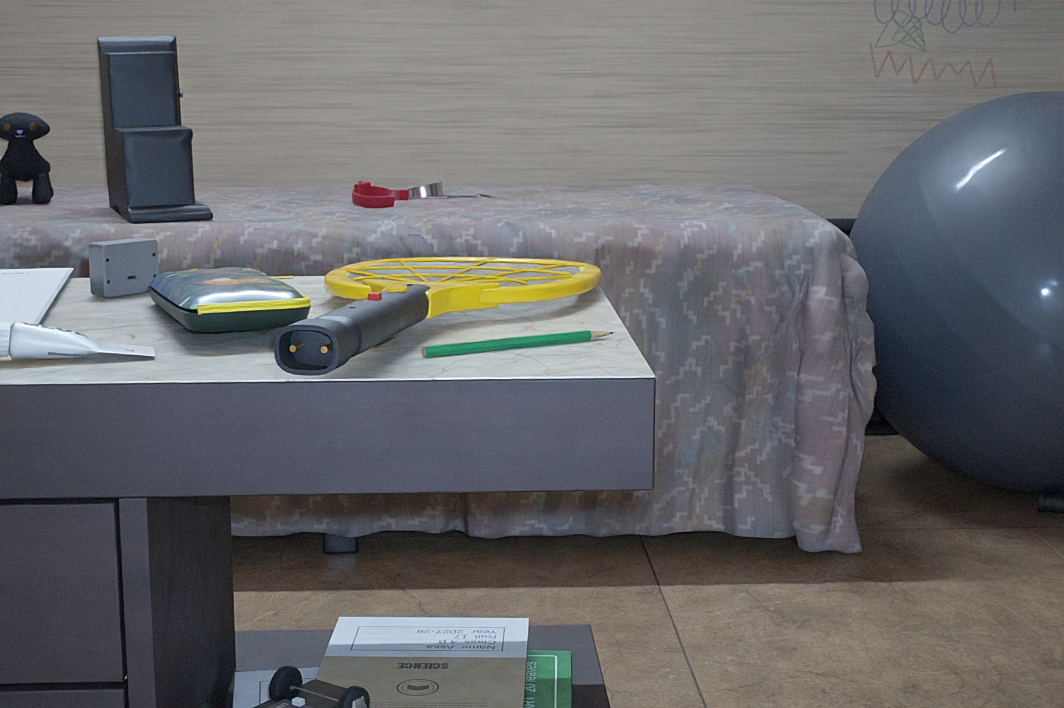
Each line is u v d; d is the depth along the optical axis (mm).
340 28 2579
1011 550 2051
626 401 1012
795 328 1996
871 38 2623
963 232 2080
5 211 2183
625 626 1784
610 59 2609
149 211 2038
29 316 1184
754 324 1975
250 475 1009
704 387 2000
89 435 999
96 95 2580
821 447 1970
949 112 2651
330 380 1001
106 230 1954
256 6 2566
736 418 2011
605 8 2593
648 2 2594
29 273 1406
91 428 999
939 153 2174
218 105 2592
